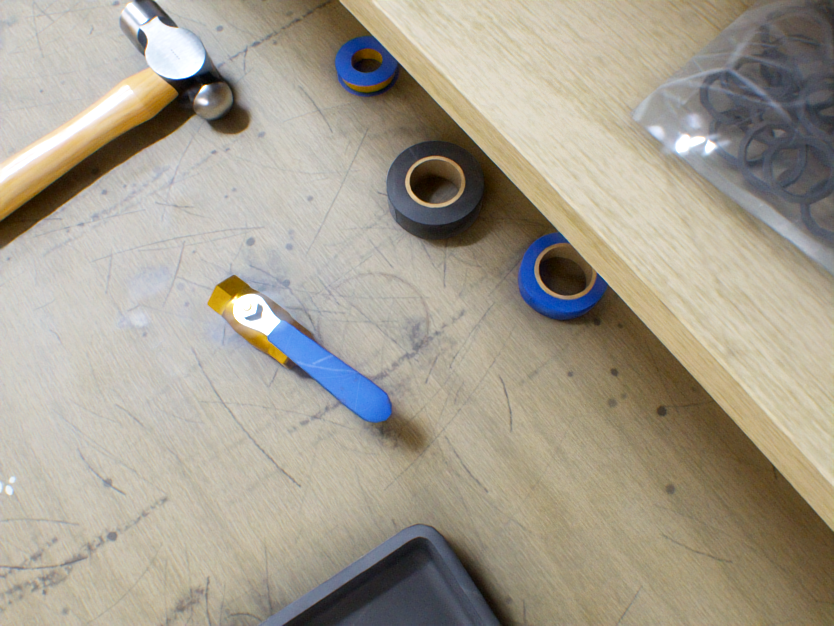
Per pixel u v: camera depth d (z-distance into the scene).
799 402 0.146
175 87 0.462
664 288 0.155
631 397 0.407
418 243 0.444
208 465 0.399
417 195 0.456
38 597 0.375
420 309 0.429
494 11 0.184
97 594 0.375
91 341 0.426
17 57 0.506
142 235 0.451
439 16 0.184
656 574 0.372
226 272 0.440
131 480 0.396
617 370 0.412
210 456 0.400
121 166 0.470
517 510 0.386
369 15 0.195
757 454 0.393
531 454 0.397
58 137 0.444
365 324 0.426
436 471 0.395
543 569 0.375
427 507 0.388
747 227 0.160
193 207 0.457
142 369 0.419
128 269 0.443
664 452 0.395
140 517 0.389
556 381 0.411
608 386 0.409
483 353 0.418
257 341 0.398
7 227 0.456
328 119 0.479
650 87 0.174
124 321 0.431
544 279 0.434
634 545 0.378
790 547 0.375
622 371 0.412
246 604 0.372
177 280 0.439
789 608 0.364
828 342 0.150
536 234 0.445
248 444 0.402
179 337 0.426
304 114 0.481
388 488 0.392
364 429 0.404
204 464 0.399
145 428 0.407
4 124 0.485
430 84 0.190
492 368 0.415
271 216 0.454
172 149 0.474
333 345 0.422
